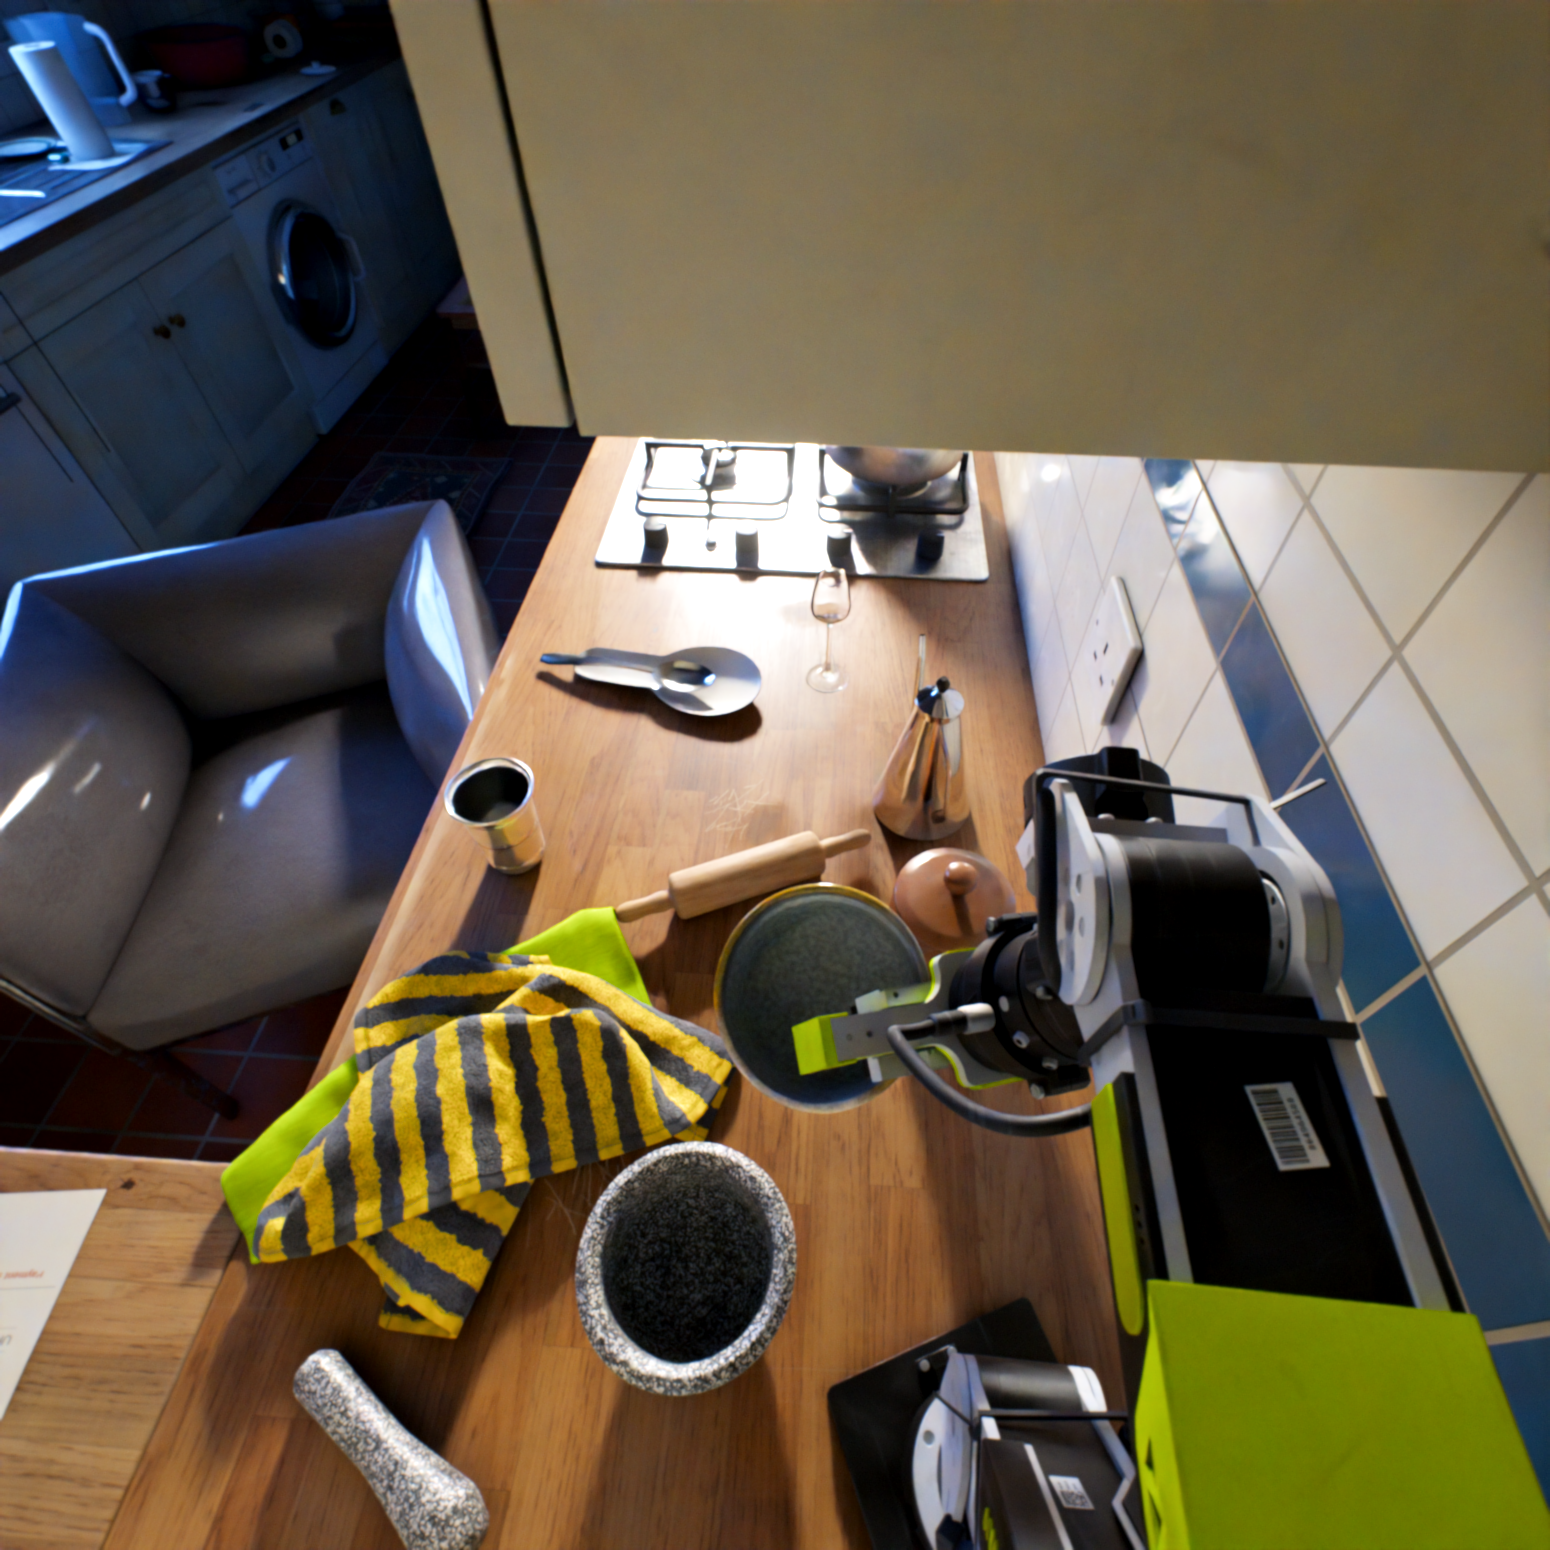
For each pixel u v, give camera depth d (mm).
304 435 2952
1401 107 157
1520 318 184
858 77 159
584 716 892
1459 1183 279
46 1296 545
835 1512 481
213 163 2429
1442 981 294
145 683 1343
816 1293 551
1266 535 433
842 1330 538
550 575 1052
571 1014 611
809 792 827
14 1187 589
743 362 202
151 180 2139
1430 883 302
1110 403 204
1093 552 730
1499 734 274
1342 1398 168
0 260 1773
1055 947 269
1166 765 546
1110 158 166
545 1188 591
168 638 1363
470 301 2886
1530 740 262
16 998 1082
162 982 1189
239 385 2540
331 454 2966
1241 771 446
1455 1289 182
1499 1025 268
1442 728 300
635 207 178
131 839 1209
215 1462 493
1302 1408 167
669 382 207
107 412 2094
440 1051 594
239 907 1229
